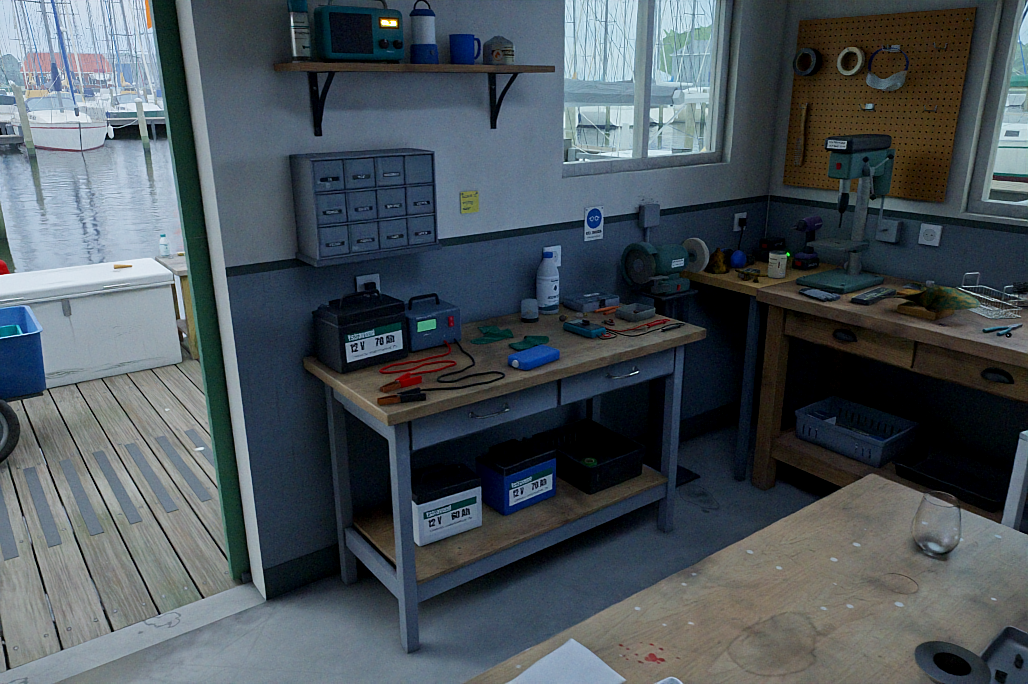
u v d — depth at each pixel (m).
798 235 3.787
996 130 3.081
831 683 1.261
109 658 2.491
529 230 3.047
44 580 2.883
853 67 3.391
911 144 3.257
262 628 2.618
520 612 2.689
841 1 3.404
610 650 1.334
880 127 3.347
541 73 2.901
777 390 3.339
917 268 3.358
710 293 3.800
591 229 3.233
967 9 2.998
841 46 3.416
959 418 3.339
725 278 3.422
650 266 3.162
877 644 1.348
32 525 3.240
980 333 2.665
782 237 3.860
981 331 2.686
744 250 3.873
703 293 3.769
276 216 2.445
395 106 2.590
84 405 4.437
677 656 1.320
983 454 3.289
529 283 3.113
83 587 2.840
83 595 2.796
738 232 3.811
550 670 1.288
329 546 2.860
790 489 3.493
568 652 1.328
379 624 2.633
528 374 2.449
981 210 3.161
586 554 3.017
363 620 2.653
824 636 1.367
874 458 3.149
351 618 2.664
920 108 3.202
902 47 3.213
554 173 3.052
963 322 2.786
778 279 3.401
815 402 3.486
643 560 2.978
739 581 1.516
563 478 3.059
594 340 2.769
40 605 2.745
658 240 3.492
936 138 3.174
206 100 2.244
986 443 3.270
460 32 2.664
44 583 2.870
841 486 3.184
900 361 2.870
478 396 2.333
